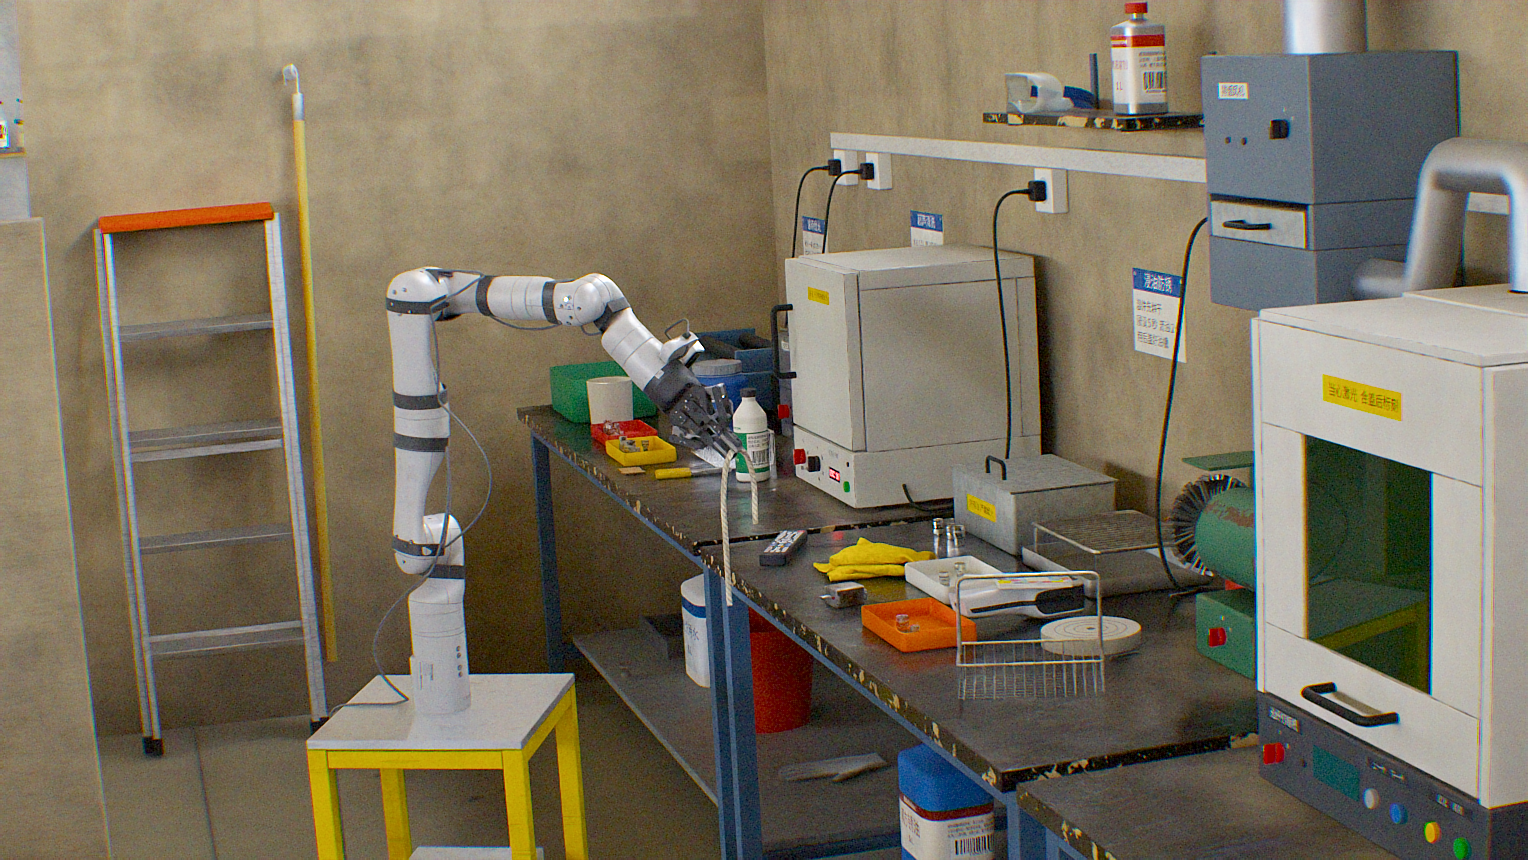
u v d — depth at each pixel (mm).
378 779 5667
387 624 6300
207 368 6073
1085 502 4116
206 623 6164
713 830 5175
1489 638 2267
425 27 6103
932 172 5179
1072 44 4362
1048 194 4466
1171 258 4047
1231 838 2591
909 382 4518
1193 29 3866
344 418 6191
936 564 3965
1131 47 3768
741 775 4345
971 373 4550
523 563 6379
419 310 3780
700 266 6397
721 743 4464
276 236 6036
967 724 3104
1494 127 3024
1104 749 2955
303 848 5171
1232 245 3299
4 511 3873
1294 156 3092
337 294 6140
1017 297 4554
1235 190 3271
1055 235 4541
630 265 6344
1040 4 4488
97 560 6061
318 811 3826
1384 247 3099
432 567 3889
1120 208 4233
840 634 3622
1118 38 3805
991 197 4850
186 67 5947
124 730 6142
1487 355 2239
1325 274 3079
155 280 6003
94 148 5911
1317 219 3064
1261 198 3200
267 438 6142
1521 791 2298
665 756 5748
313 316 6086
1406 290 2955
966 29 4886
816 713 5408
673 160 6335
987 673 3348
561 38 6205
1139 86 3777
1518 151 2695
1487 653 2273
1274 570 2714
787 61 6167
